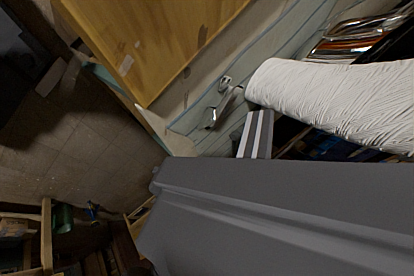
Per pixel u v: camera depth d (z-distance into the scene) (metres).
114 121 0.895
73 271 2.566
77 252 2.857
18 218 0.917
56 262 2.141
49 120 0.699
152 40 0.075
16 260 1.107
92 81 0.654
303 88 0.120
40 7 0.382
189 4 0.067
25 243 1.165
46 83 0.445
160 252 0.053
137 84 0.094
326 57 0.136
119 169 1.319
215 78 0.140
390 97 0.085
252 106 0.219
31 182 0.945
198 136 0.214
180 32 0.078
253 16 0.101
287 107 0.141
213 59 0.121
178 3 0.065
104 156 1.098
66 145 0.863
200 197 0.056
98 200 1.583
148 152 1.324
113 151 1.102
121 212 2.205
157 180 0.075
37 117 0.658
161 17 0.068
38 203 1.146
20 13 0.371
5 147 0.682
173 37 0.079
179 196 0.063
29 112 0.622
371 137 0.096
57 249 2.194
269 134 0.062
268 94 0.152
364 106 0.092
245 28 0.107
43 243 0.851
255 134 0.066
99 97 0.732
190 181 0.061
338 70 0.102
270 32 0.119
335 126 0.111
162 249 0.053
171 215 0.060
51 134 0.762
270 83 0.144
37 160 0.841
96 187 1.370
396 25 0.109
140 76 0.090
